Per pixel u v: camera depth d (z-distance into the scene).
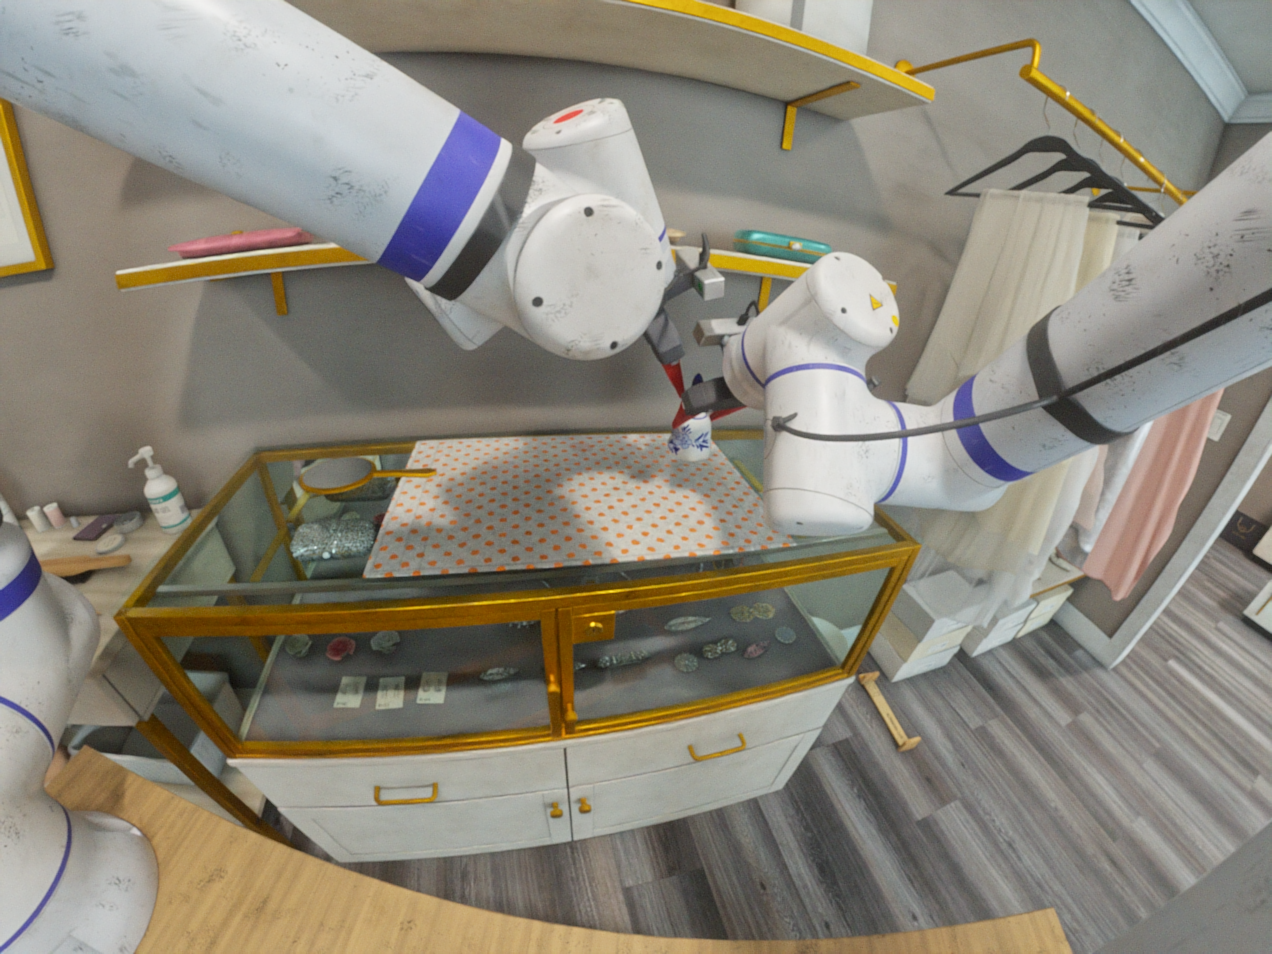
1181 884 0.780
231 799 0.700
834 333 0.364
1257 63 0.670
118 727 0.771
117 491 0.710
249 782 0.827
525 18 0.450
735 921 0.884
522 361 0.856
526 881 0.936
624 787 0.865
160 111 0.111
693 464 0.853
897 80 0.519
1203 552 1.253
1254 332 0.123
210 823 0.340
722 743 0.867
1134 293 0.170
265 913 0.287
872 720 1.431
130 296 0.561
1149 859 0.867
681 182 0.755
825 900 0.922
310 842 0.901
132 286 0.403
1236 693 1.376
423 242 0.202
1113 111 0.825
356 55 0.146
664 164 0.731
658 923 0.876
